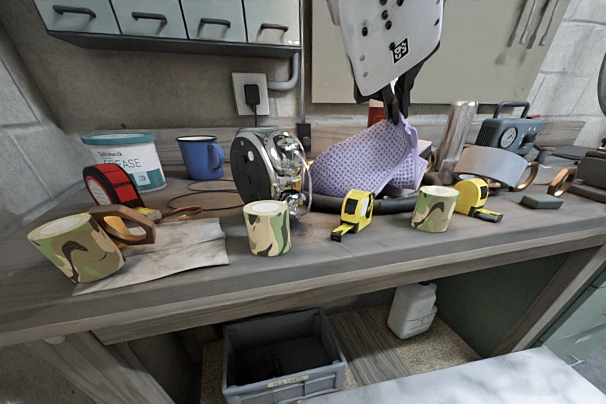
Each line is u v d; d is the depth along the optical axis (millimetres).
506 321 920
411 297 953
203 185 520
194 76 598
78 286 234
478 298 1017
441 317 1248
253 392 752
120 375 359
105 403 386
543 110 942
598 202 448
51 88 542
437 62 709
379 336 1092
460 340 1081
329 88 670
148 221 258
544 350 378
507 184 448
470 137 895
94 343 312
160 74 578
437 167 624
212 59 589
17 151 448
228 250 295
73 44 483
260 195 332
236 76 591
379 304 1389
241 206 419
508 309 904
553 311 715
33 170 476
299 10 482
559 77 880
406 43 260
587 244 539
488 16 678
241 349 999
